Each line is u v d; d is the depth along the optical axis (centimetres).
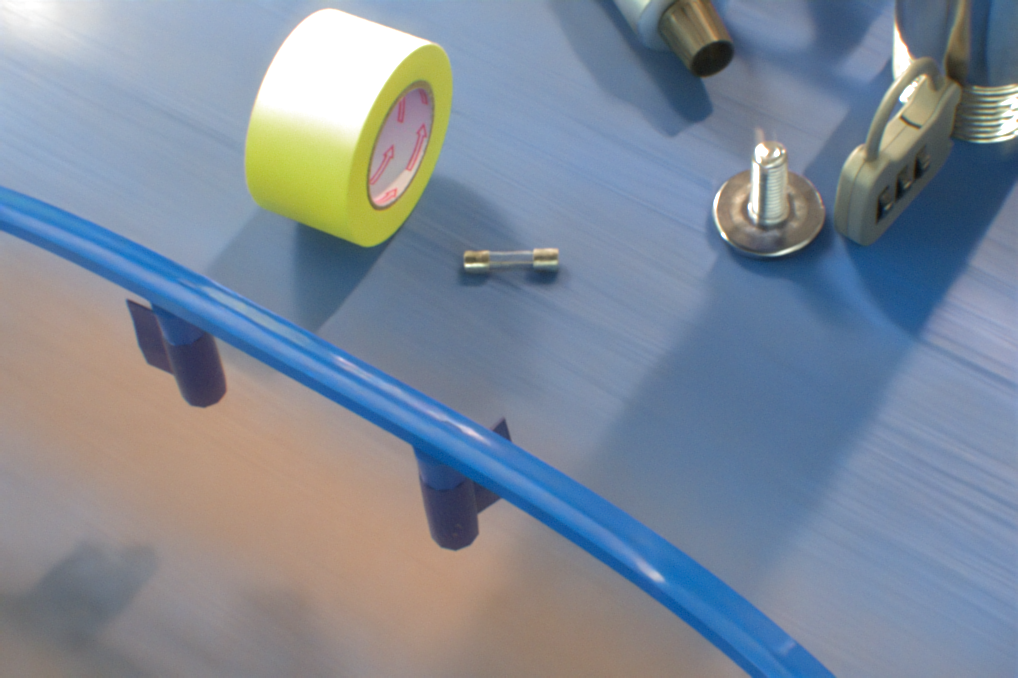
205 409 49.1
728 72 53.2
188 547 47.2
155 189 52.5
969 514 46.3
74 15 55.8
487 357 49.3
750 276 50.0
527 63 53.8
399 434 41.0
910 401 47.9
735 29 54.0
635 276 50.2
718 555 46.3
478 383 49.0
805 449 47.5
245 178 52.5
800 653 38.7
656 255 50.5
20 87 54.6
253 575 46.7
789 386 48.4
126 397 49.4
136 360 49.9
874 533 46.3
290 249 51.3
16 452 48.8
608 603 45.8
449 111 51.5
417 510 47.3
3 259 51.7
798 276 49.9
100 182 52.8
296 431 48.6
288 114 48.1
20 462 48.7
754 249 49.9
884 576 45.7
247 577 46.7
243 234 51.6
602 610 45.8
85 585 46.9
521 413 48.5
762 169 48.8
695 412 48.2
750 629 38.6
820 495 46.8
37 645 46.2
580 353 49.2
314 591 46.4
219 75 54.3
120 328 50.4
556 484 40.5
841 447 47.4
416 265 50.8
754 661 38.0
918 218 50.5
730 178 51.0
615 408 48.4
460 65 53.9
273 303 50.5
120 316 50.6
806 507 46.7
